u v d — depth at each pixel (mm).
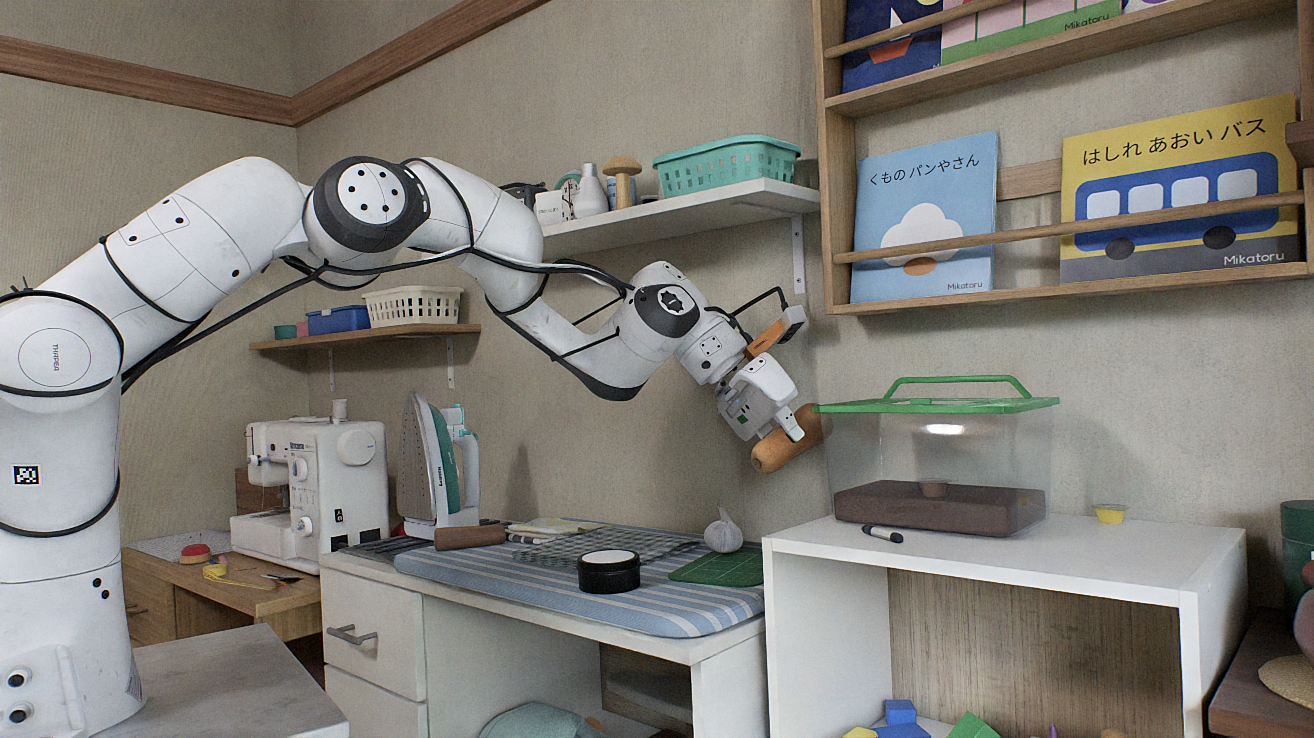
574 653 1489
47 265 1898
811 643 987
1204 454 913
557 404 1633
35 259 1881
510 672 1381
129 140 2029
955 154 1072
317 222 869
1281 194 796
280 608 1451
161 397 2065
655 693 1326
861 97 1081
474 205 966
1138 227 911
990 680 1048
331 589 1425
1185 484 926
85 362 686
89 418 718
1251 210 818
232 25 2219
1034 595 1008
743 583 1031
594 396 1561
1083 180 959
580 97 1559
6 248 1843
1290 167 828
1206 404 910
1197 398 916
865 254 1089
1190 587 672
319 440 1592
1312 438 850
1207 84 900
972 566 779
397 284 2011
